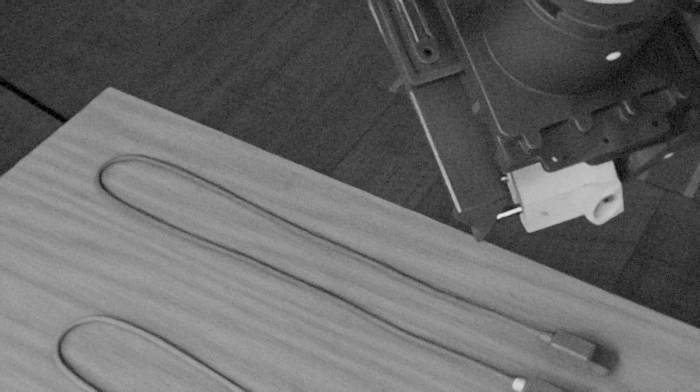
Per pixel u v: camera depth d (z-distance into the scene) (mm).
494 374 564
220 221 673
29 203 696
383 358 585
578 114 330
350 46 2053
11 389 584
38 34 2149
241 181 700
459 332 595
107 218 681
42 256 659
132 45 2100
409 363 581
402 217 666
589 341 585
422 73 351
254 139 1860
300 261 643
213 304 621
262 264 638
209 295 627
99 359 596
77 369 591
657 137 346
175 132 743
